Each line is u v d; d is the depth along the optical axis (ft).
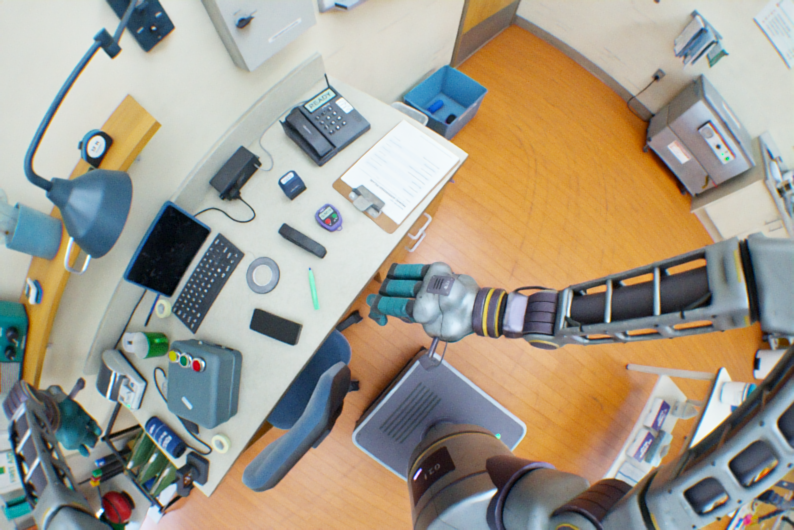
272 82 2.291
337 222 2.397
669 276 0.712
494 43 6.014
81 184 0.627
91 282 1.607
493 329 1.376
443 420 3.601
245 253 2.384
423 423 3.605
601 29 4.689
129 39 0.841
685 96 3.840
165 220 1.914
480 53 5.894
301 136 2.455
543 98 5.722
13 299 0.770
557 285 4.950
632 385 4.666
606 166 5.489
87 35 0.547
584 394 4.620
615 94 6.016
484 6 4.316
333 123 2.463
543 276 4.966
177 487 1.636
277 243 2.411
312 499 4.114
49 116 0.376
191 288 2.259
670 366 4.755
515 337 1.395
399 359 4.636
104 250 0.791
